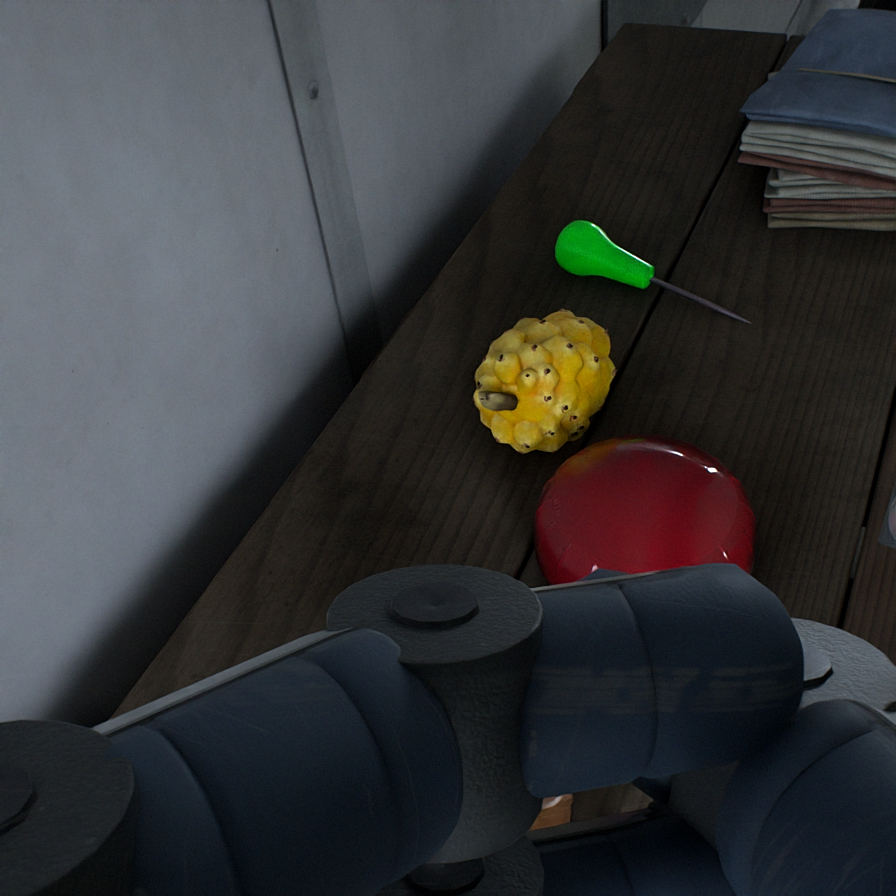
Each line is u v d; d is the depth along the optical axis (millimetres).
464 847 74
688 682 75
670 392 616
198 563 652
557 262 724
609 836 87
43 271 483
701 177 778
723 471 511
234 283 621
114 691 603
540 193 790
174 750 60
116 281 529
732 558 483
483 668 70
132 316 545
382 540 562
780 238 712
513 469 587
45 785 57
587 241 683
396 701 67
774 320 651
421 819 67
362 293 761
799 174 692
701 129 828
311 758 62
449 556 548
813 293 666
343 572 549
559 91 1048
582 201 775
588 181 794
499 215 775
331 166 684
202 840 57
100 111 493
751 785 78
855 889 67
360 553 557
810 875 71
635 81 899
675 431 593
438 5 775
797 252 698
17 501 501
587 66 1108
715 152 801
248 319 642
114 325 535
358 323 766
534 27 952
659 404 610
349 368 775
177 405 597
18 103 449
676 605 78
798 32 2335
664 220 744
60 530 532
